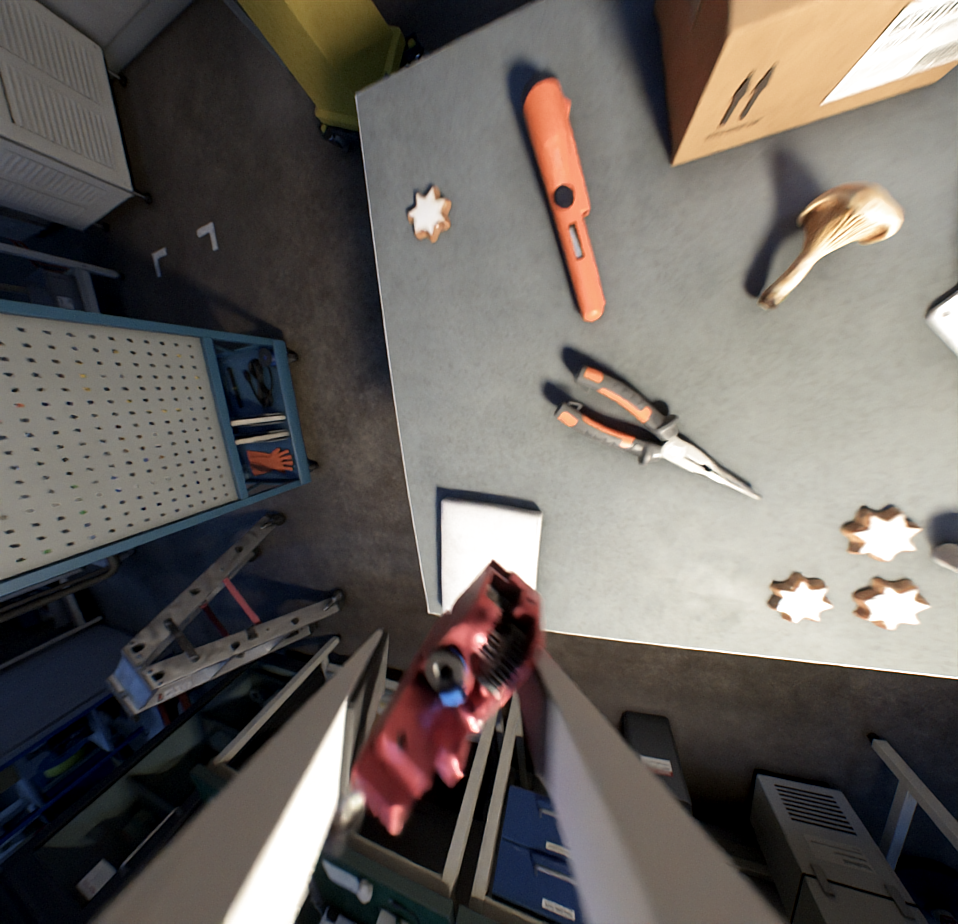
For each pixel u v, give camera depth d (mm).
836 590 280
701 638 331
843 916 756
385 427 1331
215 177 1357
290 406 1288
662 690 1180
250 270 1399
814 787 1026
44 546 647
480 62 283
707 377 281
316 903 911
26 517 626
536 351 326
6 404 606
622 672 1219
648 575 336
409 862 801
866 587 271
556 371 323
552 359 322
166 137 1405
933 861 980
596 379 287
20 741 1815
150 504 838
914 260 218
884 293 228
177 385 915
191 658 1060
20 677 2340
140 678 947
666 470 309
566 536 357
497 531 362
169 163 1432
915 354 229
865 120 210
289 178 1234
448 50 289
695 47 185
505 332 332
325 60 761
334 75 801
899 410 239
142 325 821
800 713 1029
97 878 908
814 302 243
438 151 313
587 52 255
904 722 928
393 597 1532
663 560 328
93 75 1271
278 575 1810
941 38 161
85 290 1570
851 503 263
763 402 270
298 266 1308
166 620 1074
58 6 1156
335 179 1170
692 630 333
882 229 190
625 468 321
